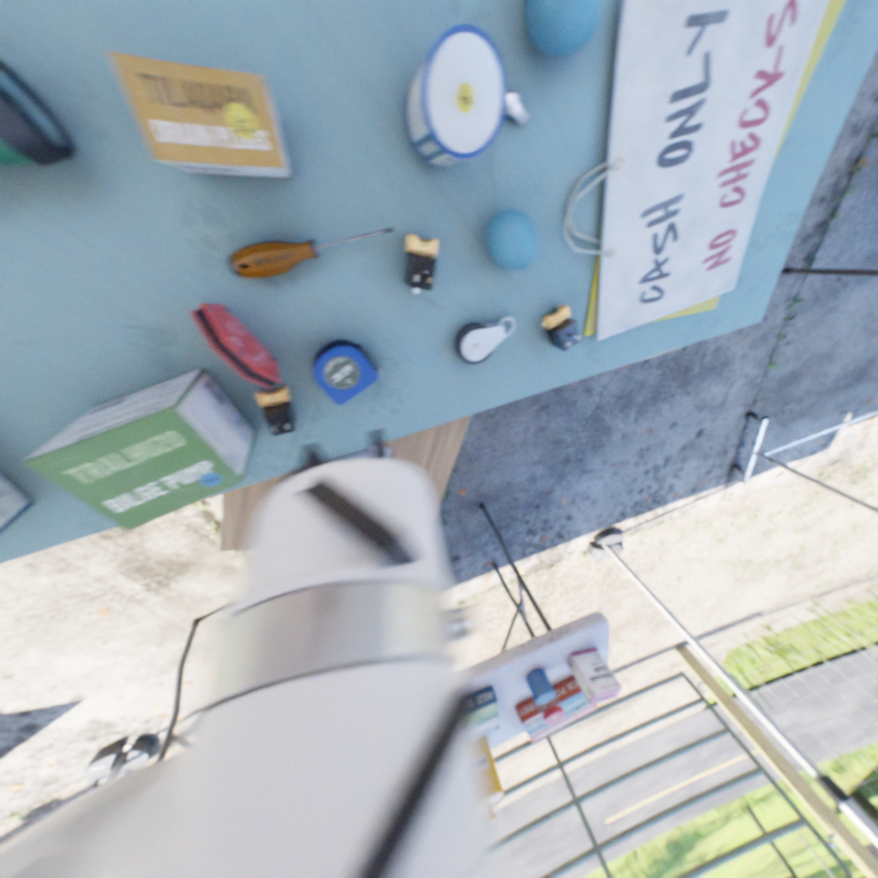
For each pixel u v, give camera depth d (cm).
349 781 7.8
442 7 37.6
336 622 9.5
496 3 38.7
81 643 159.5
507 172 45.7
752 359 190.7
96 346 42.9
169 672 182.9
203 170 34.7
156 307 42.5
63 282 39.6
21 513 48.0
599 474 204.3
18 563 135.1
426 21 37.7
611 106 45.8
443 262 48.5
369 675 9.0
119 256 39.6
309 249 41.3
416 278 44.1
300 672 8.9
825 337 196.8
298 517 13.1
